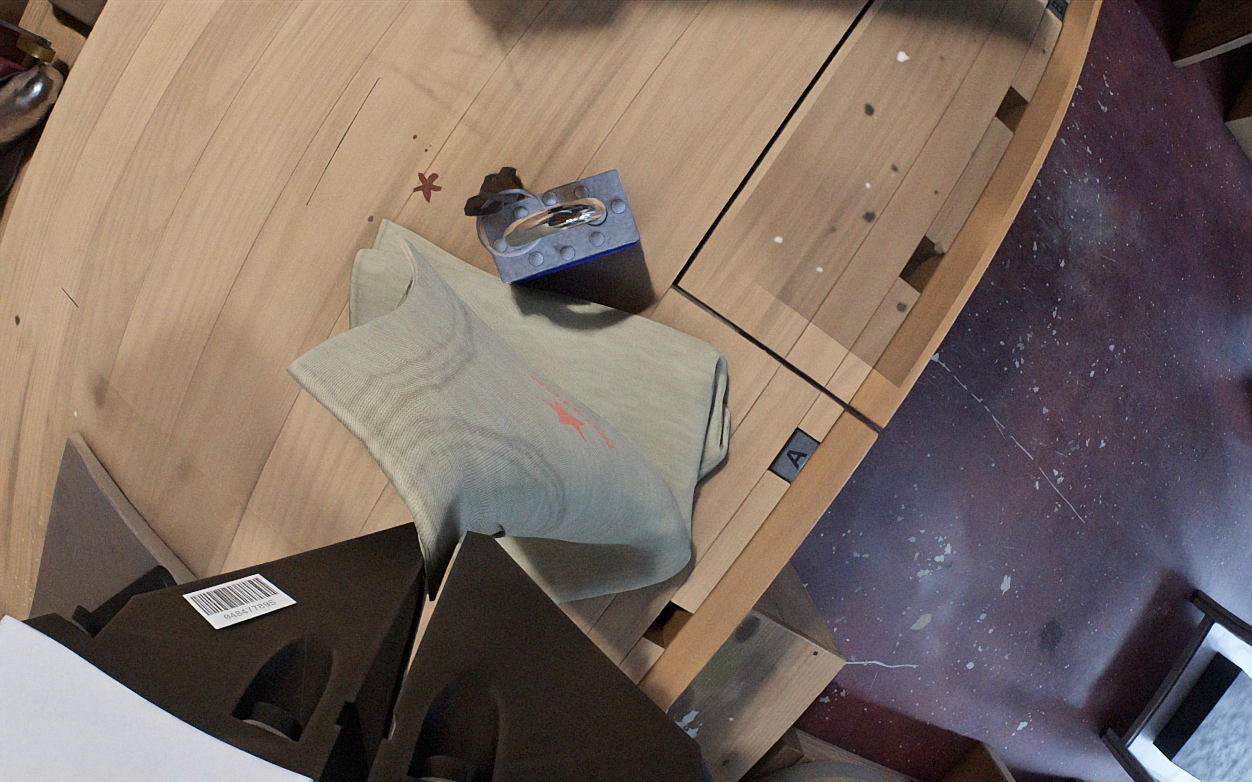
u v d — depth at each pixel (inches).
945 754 50.76
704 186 11.26
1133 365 44.99
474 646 3.17
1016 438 45.64
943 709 49.72
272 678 2.54
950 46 10.82
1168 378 45.32
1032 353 44.55
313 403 11.71
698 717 30.48
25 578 12.31
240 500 12.00
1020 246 43.14
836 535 46.42
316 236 11.19
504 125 10.98
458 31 10.63
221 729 2.00
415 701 2.63
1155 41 39.49
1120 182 42.29
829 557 46.70
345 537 12.18
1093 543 47.60
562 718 2.78
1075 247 43.23
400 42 10.61
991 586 47.73
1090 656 49.88
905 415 45.05
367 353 5.16
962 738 50.52
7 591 12.39
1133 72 40.29
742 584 12.54
